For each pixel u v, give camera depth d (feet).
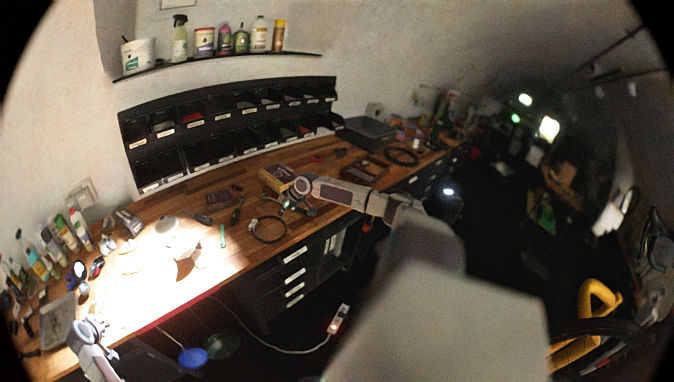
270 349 3.984
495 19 4.448
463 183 11.239
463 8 3.807
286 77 3.781
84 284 1.350
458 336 0.413
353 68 4.792
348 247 5.525
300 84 4.067
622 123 5.267
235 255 2.515
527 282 6.361
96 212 2.307
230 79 3.045
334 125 4.981
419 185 6.550
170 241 2.365
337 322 4.676
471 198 10.165
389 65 5.517
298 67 3.834
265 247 2.702
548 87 17.500
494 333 0.418
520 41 6.212
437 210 3.624
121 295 1.623
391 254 0.847
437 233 0.882
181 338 3.552
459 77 9.561
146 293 1.787
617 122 6.102
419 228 0.886
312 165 4.374
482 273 6.504
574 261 7.736
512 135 23.662
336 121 5.151
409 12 3.654
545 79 14.223
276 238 2.846
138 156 2.452
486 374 0.335
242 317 4.390
